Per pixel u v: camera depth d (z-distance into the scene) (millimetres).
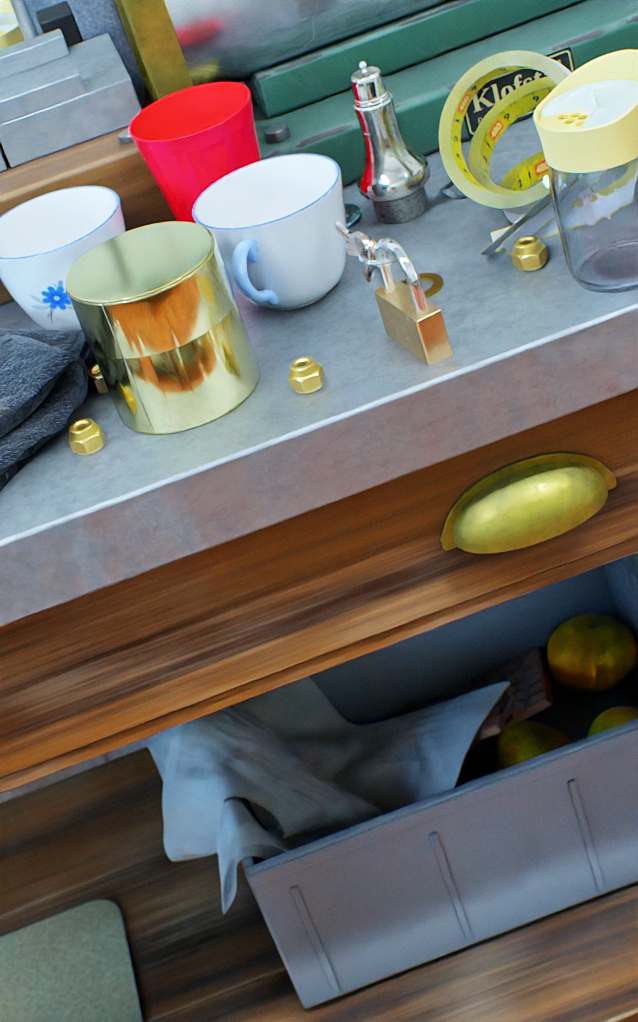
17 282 1021
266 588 979
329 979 1407
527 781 1346
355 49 1126
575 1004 1365
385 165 1037
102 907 1584
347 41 1127
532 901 1416
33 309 1036
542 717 1611
